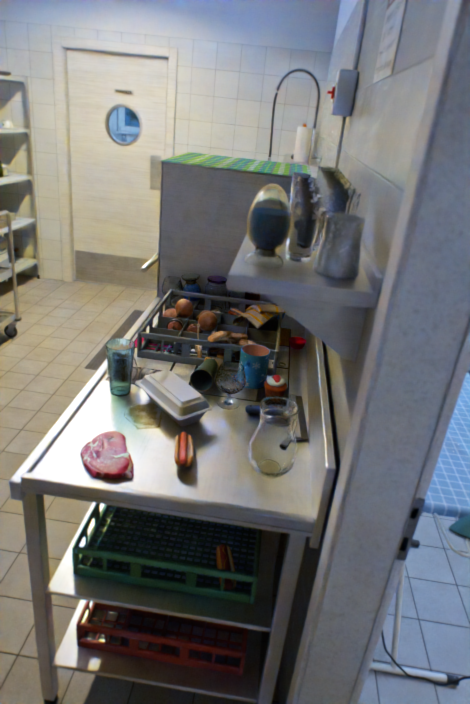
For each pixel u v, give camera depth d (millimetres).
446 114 665
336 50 3413
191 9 4054
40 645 1434
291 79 4169
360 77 1741
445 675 1744
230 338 1802
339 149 2010
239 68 4179
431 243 734
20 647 1713
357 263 988
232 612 1330
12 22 4230
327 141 3045
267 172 2121
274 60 4127
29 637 1747
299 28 4024
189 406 1419
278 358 1921
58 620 1814
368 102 1448
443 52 663
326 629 1087
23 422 2875
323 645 1108
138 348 1800
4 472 2485
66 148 4593
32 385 3246
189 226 2228
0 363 3465
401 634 1896
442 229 725
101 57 4298
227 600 1361
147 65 4283
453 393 840
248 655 1542
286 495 1230
